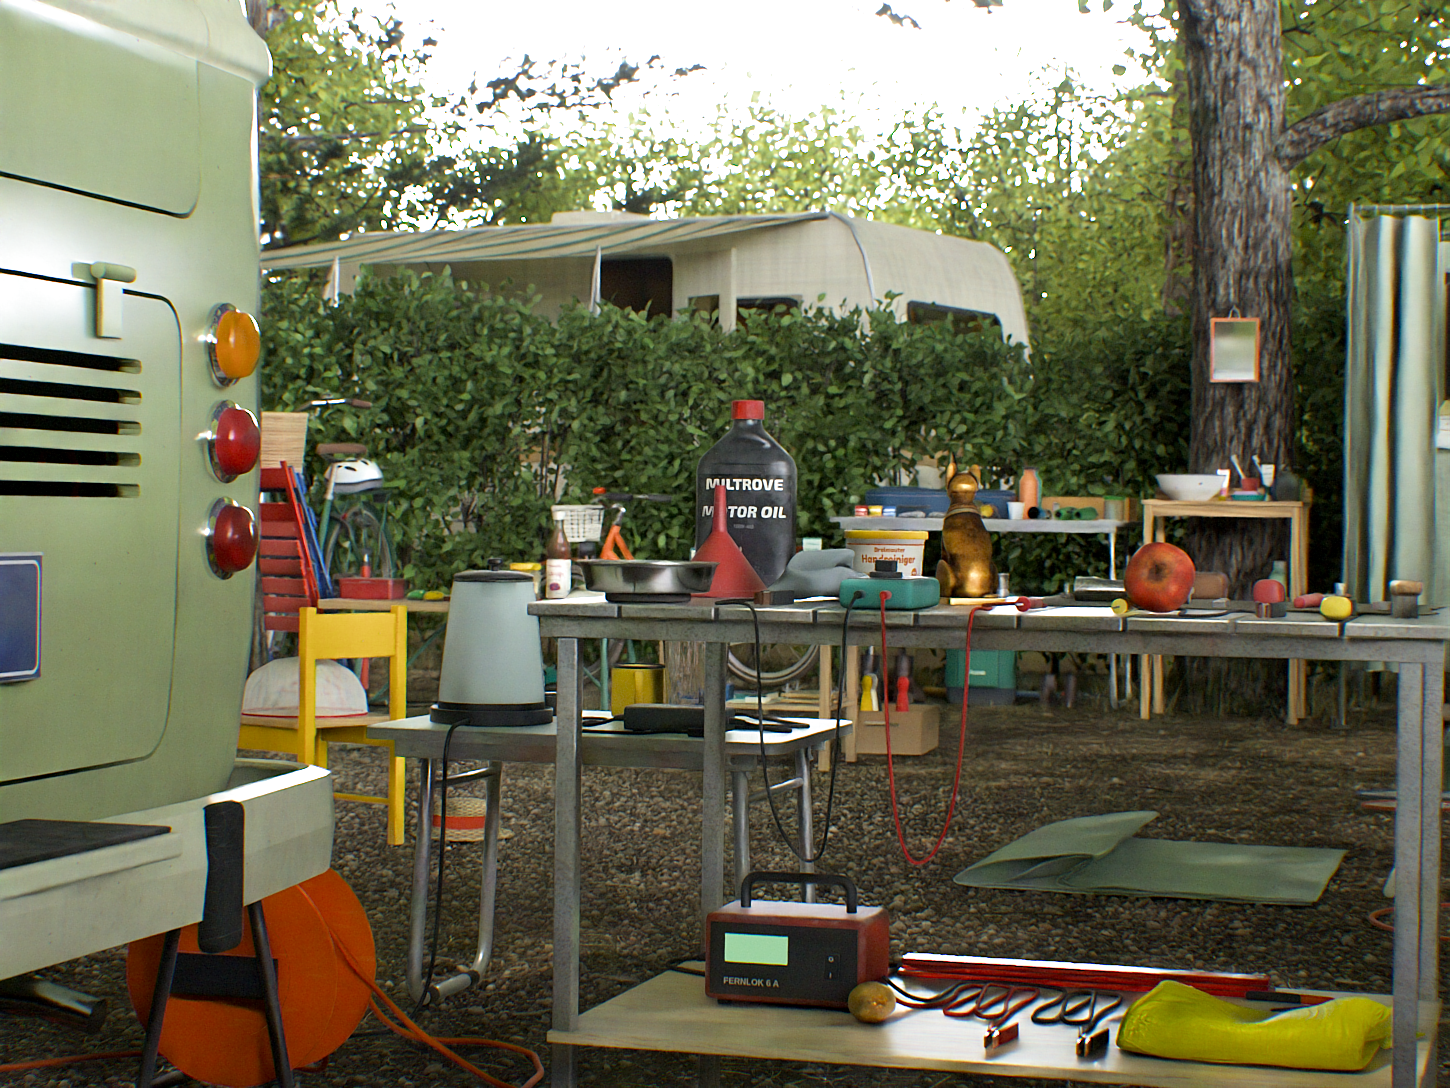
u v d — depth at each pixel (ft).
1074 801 23.785
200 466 9.312
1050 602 9.852
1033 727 31.984
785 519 10.736
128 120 8.803
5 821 8.232
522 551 40.136
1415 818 8.586
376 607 27.466
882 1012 9.542
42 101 8.273
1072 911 17.279
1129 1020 9.068
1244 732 31.736
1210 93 34.832
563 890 9.384
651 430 39.623
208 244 9.366
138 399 8.881
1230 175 34.601
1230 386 34.590
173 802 9.354
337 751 27.522
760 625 9.185
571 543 41.489
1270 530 34.544
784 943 9.843
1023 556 37.184
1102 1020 9.737
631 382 40.267
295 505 28.304
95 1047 12.482
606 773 25.748
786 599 9.467
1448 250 35.091
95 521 8.599
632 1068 12.191
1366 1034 8.857
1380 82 38.653
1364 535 32.544
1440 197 42.803
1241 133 34.566
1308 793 24.654
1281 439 34.648
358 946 11.332
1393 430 32.457
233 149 9.581
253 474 9.795
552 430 40.376
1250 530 34.522
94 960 14.900
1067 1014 9.784
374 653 19.732
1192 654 8.781
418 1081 11.858
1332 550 37.009
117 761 9.027
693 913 16.950
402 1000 13.791
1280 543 34.635
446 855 19.470
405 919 16.440
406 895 17.408
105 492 9.934
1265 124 34.604
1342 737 31.280
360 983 11.331
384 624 19.800
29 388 10.029
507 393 40.089
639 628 9.305
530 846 20.051
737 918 9.901
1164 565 9.054
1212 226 34.737
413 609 27.354
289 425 34.582
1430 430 32.284
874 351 39.302
